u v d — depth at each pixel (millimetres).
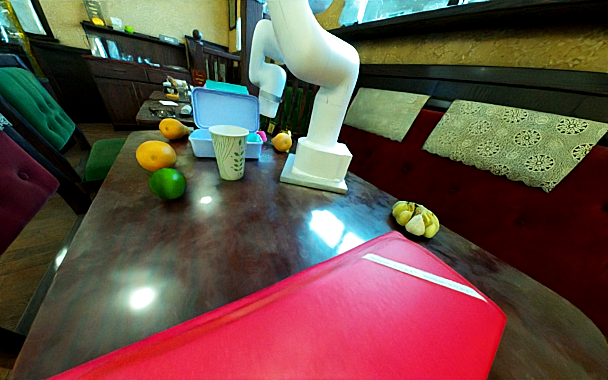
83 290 142
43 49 1626
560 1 343
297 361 107
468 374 114
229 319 123
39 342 109
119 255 176
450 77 610
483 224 524
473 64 564
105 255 173
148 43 2052
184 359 99
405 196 713
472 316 150
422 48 674
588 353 158
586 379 137
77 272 153
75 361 106
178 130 474
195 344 107
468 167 543
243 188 334
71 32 1682
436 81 654
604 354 158
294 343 115
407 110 682
